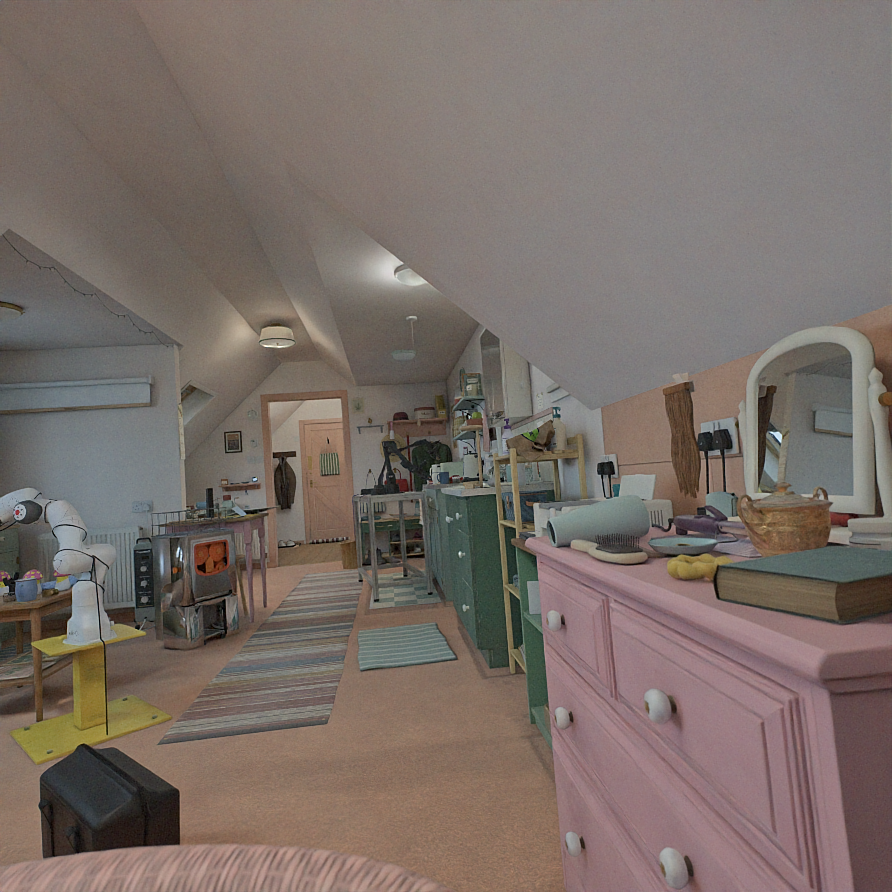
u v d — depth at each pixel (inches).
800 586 21.94
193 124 102.49
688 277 50.31
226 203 130.56
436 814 65.37
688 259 48.34
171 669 128.66
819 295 42.54
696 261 47.91
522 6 38.07
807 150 33.83
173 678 122.11
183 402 250.64
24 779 82.24
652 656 29.55
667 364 65.74
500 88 45.68
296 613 175.61
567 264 61.35
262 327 229.68
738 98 33.84
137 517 186.34
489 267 74.33
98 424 186.90
